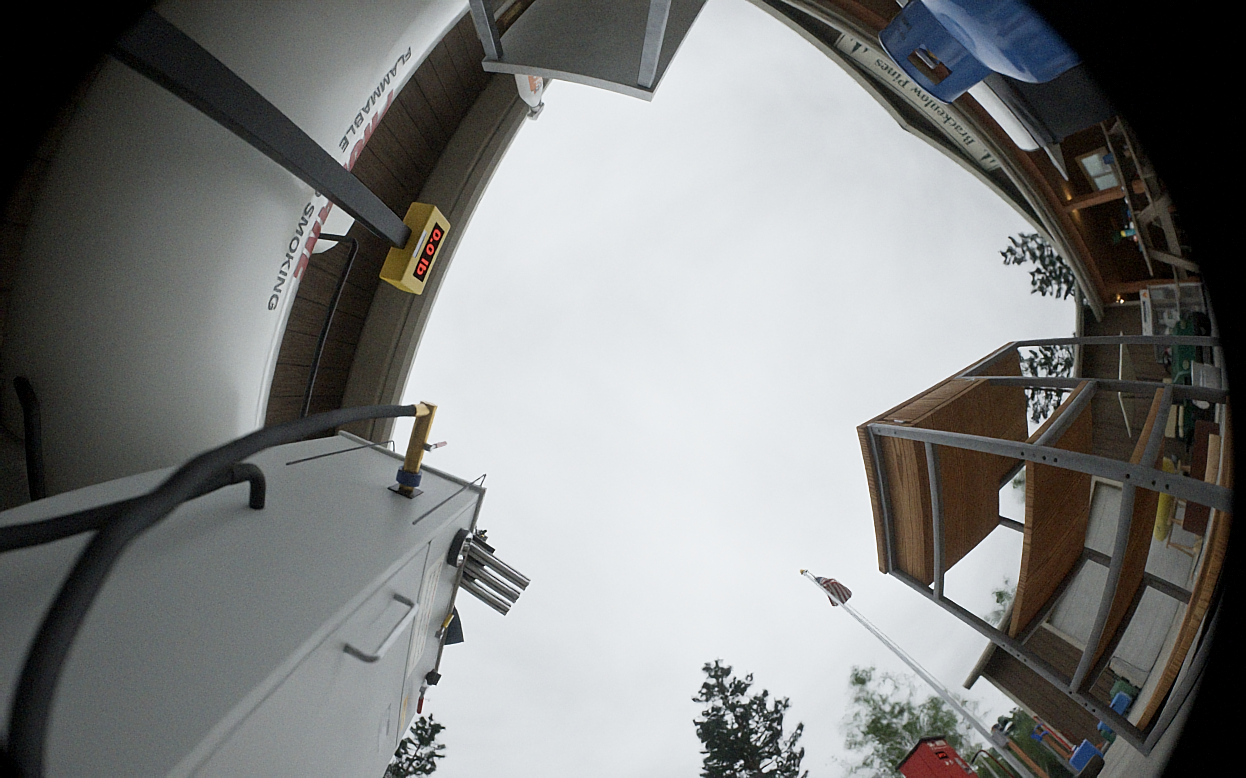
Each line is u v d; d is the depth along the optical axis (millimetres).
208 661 175
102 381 249
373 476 705
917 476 703
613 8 505
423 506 673
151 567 200
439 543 661
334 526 467
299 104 328
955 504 714
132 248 215
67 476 215
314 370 872
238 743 157
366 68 390
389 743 637
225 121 187
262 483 396
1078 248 1751
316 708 292
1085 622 2076
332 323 1964
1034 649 2896
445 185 2056
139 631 142
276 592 293
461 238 2205
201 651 177
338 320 2011
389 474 754
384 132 1421
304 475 564
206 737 124
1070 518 368
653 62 489
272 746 205
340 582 365
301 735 259
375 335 2285
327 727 322
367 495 611
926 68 1511
